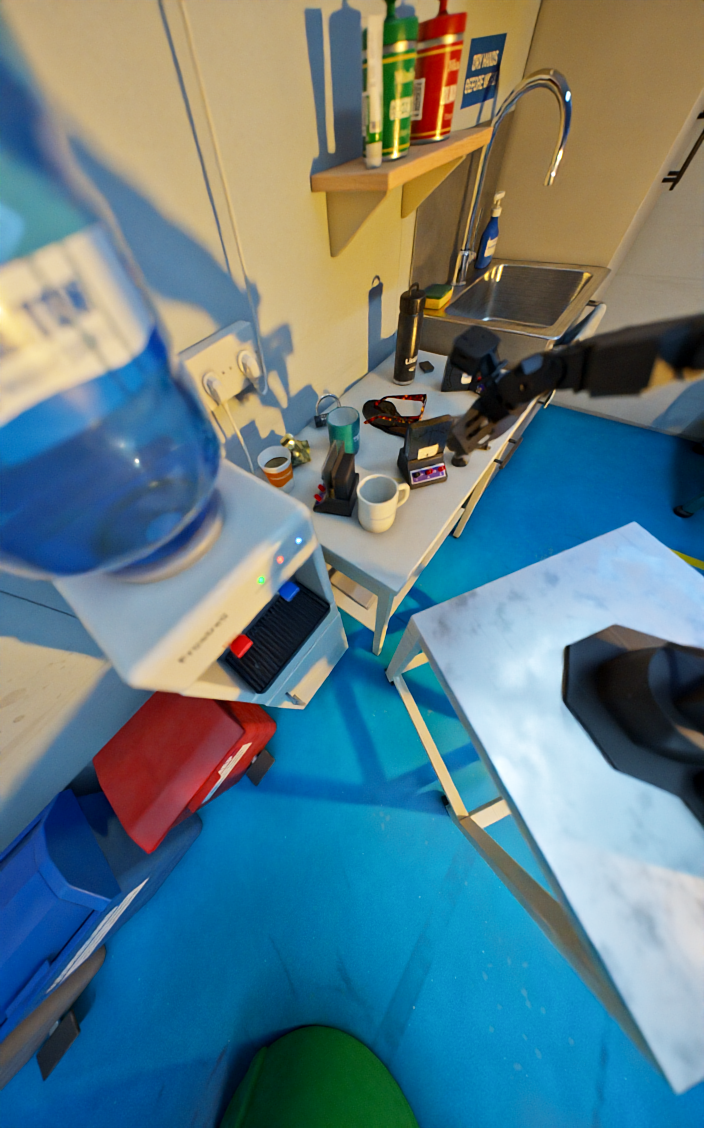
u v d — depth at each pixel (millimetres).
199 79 316
